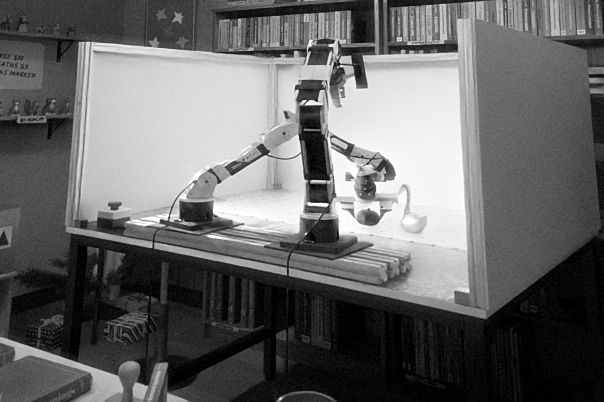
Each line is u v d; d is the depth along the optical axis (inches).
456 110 92.47
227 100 101.89
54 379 41.59
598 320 78.20
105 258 145.35
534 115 62.97
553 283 92.80
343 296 56.05
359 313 113.19
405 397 98.16
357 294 55.33
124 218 76.92
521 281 55.24
